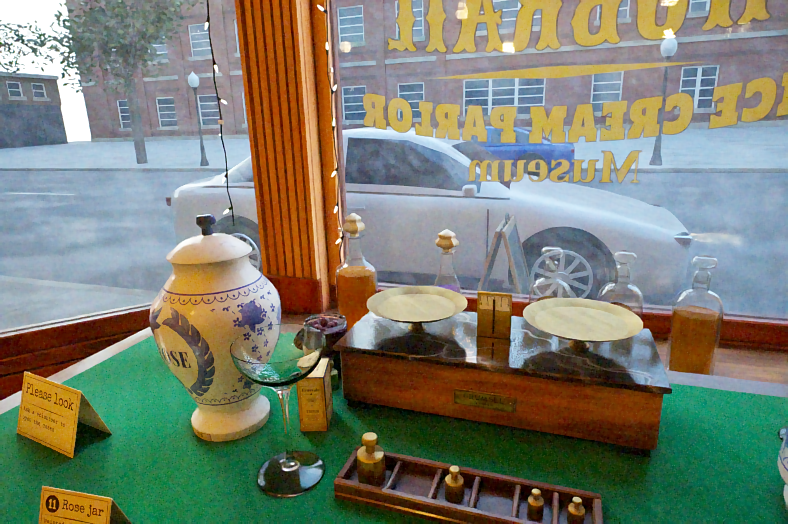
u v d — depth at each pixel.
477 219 3.688
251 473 0.547
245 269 0.584
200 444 0.600
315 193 1.268
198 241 0.563
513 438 0.593
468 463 0.552
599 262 3.482
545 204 3.623
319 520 0.479
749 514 0.470
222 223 5.169
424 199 3.827
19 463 0.576
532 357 0.589
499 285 3.761
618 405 0.542
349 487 0.495
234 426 0.606
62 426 0.594
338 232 1.327
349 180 4.039
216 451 0.586
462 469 0.512
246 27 1.191
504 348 0.614
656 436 0.538
